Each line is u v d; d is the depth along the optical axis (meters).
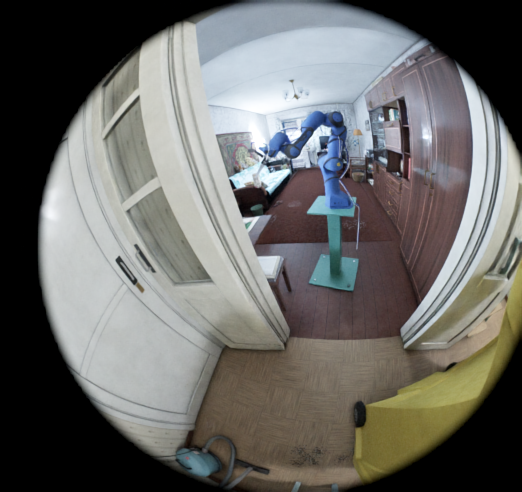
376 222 2.184
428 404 0.113
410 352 0.769
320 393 0.752
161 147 0.271
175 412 0.437
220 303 0.695
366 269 1.560
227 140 2.970
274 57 0.976
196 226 0.427
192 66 0.188
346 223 2.311
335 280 1.535
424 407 0.111
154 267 0.548
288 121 5.045
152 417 0.244
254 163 3.895
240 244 0.600
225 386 0.854
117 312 0.391
